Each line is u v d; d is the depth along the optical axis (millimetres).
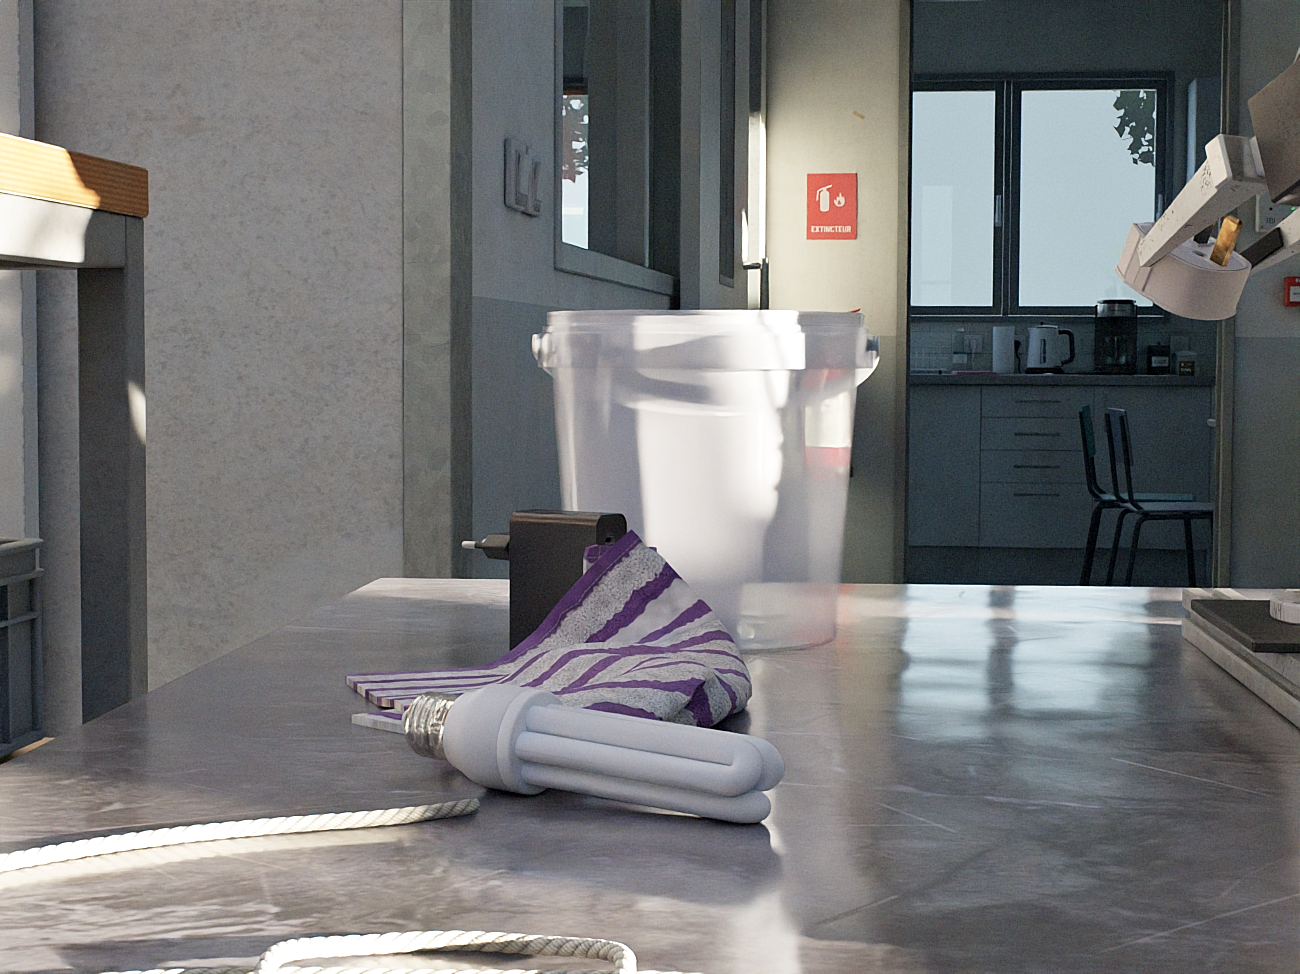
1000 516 9825
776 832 789
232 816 812
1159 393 9710
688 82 4280
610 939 643
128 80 2364
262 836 779
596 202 3898
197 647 2391
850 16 6706
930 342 10394
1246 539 6651
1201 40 10166
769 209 6769
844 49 6714
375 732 995
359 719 1014
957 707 1073
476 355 2476
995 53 10284
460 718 851
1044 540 9808
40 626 1249
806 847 765
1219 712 1061
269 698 1092
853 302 6754
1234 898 695
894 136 6710
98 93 2369
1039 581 9829
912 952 630
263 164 2351
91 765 912
